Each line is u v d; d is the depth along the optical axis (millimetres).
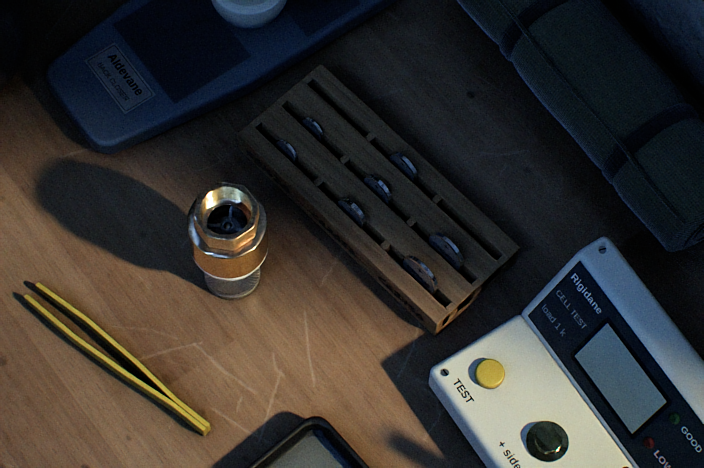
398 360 984
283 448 954
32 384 974
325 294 998
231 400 973
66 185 1020
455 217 1005
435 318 973
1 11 963
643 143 985
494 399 948
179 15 1045
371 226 994
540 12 1014
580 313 941
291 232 1012
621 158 990
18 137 1031
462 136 1037
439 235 979
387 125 1017
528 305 964
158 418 969
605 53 1003
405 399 975
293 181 1003
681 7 1025
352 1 1051
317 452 958
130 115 1020
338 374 980
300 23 1045
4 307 991
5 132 1032
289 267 1003
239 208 944
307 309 994
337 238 1003
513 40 1021
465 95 1047
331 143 1015
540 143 1036
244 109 1041
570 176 1028
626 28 1066
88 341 985
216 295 994
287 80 1048
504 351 958
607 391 937
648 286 1003
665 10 1043
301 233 1011
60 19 1061
